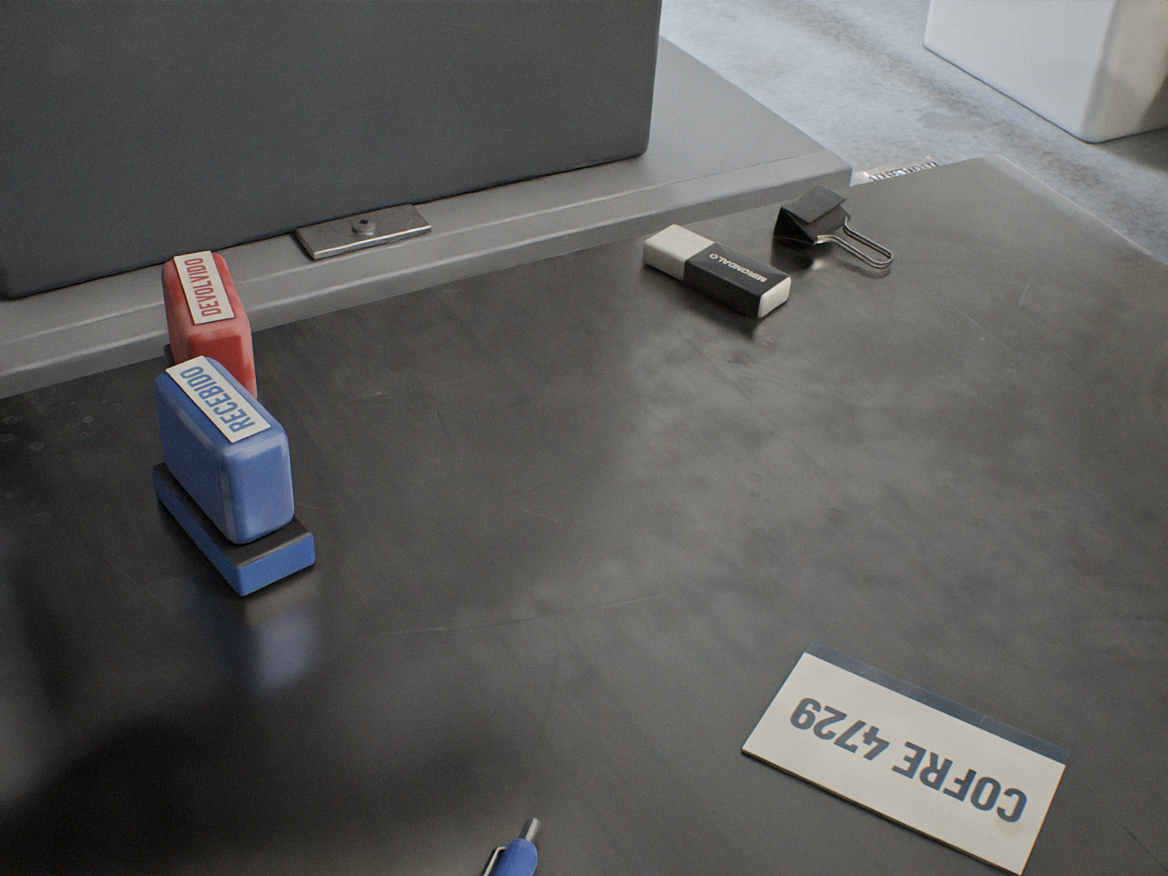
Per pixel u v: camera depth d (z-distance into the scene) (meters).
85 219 0.591
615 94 0.701
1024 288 0.599
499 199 0.692
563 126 0.696
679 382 0.527
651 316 0.561
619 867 0.355
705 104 0.796
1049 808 0.375
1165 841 0.366
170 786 0.365
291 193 0.638
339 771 0.374
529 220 0.677
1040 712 0.404
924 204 0.654
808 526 0.466
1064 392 0.537
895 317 0.573
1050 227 0.645
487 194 0.695
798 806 0.373
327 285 0.621
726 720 0.397
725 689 0.406
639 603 0.433
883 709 0.401
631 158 0.736
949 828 0.367
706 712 0.399
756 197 0.722
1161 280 0.613
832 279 0.593
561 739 0.388
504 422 0.501
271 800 0.364
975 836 0.365
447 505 0.464
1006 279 0.604
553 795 0.372
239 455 0.399
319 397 0.506
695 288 0.579
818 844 0.363
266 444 0.403
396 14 0.612
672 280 0.584
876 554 0.457
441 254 0.647
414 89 0.640
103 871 0.341
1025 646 0.426
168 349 0.501
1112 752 0.392
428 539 0.450
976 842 0.363
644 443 0.496
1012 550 0.462
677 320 0.560
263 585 0.426
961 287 0.596
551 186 0.705
